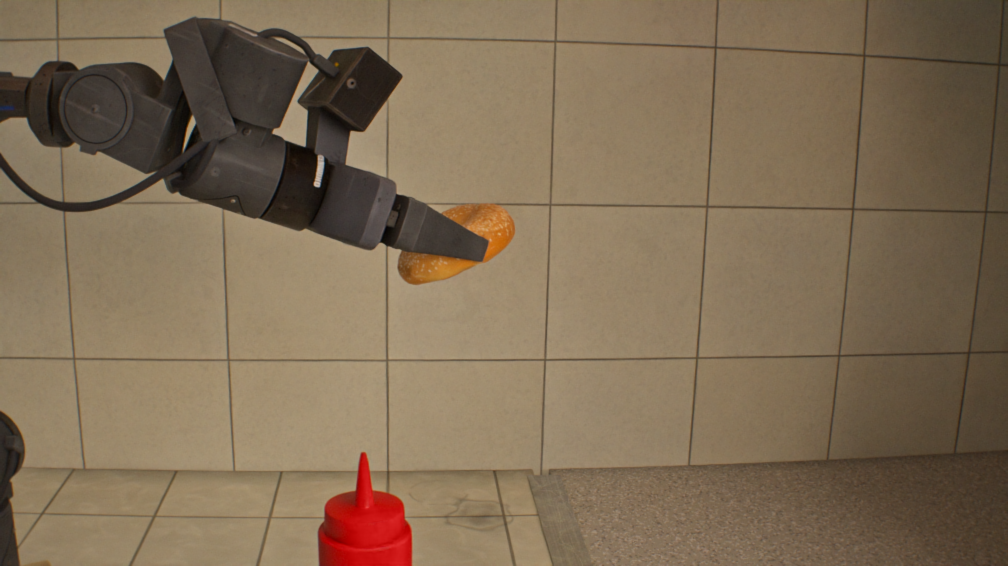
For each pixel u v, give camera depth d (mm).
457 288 1043
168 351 1027
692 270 1065
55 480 1008
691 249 1060
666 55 1015
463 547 915
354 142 1002
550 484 1051
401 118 1002
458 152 1014
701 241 1059
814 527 962
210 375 1037
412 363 1055
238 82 606
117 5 950
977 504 1007
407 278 707
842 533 949
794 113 1040
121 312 1013
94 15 949
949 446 1143
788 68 1030
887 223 1076
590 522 970
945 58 1044
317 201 655
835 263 1080
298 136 995
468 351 1059
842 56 1033
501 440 1083
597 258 1052
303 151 658
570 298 1058
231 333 1030
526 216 1035
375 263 1029
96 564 848
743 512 995
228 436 1052
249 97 610
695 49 1016
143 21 956
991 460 1120
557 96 1012
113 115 617
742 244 1064
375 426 1066
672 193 1045
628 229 1048
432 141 1010
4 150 967
